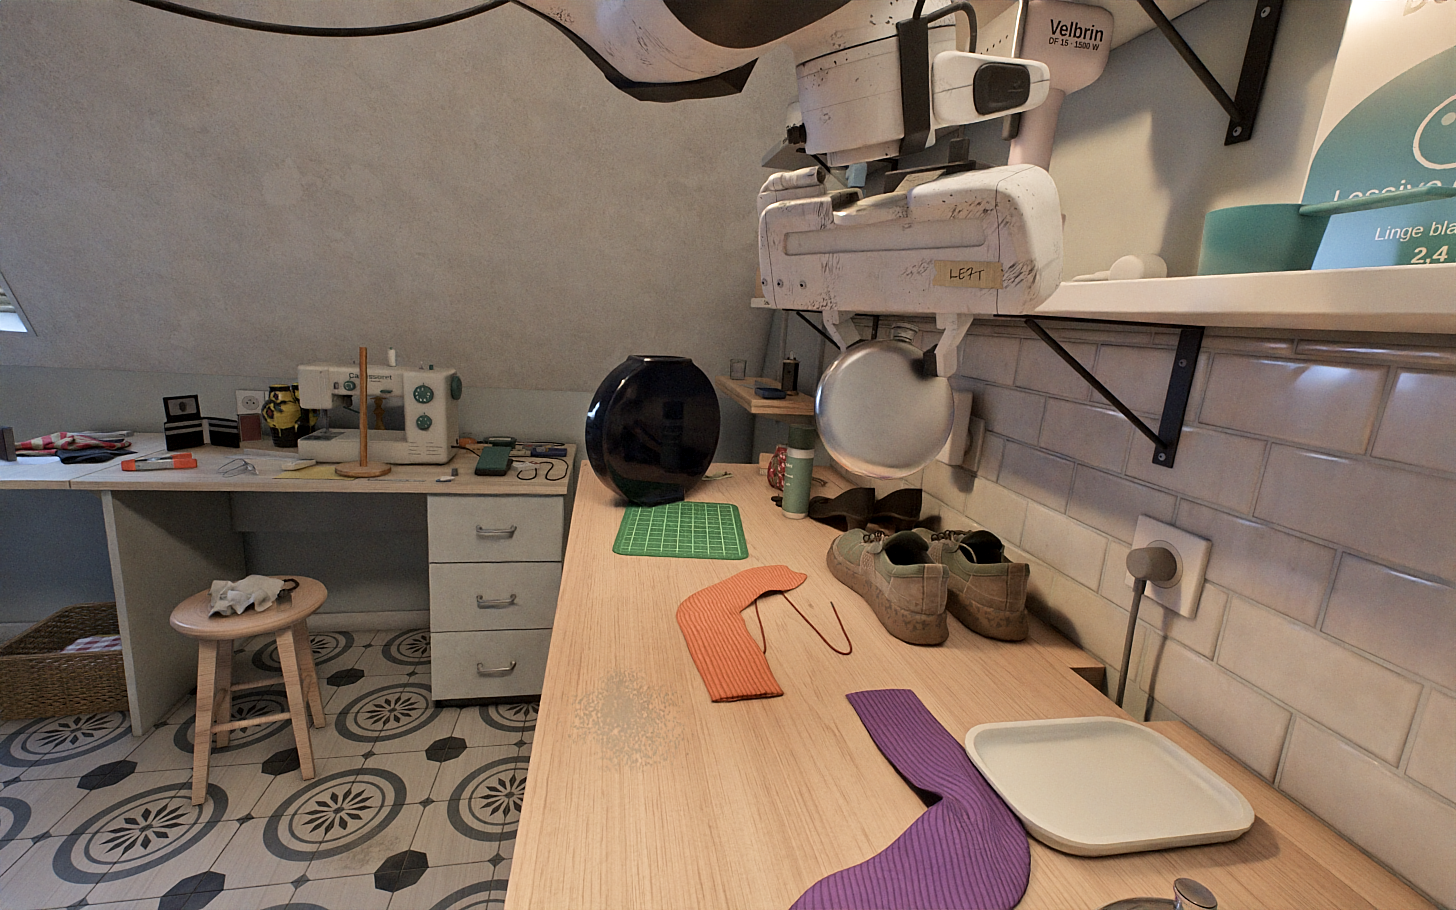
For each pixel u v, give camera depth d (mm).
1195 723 659
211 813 1604
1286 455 579
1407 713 494
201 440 2054
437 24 387
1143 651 723
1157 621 703
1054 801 539
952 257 370
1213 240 411
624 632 766
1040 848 496
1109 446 773
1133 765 593
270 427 2087
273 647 2325
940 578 781
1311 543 559
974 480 1044
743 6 290
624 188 2008
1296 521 570
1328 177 446
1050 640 826
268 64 1710
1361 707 522
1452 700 469
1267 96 609
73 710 1921
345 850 1519
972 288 370
